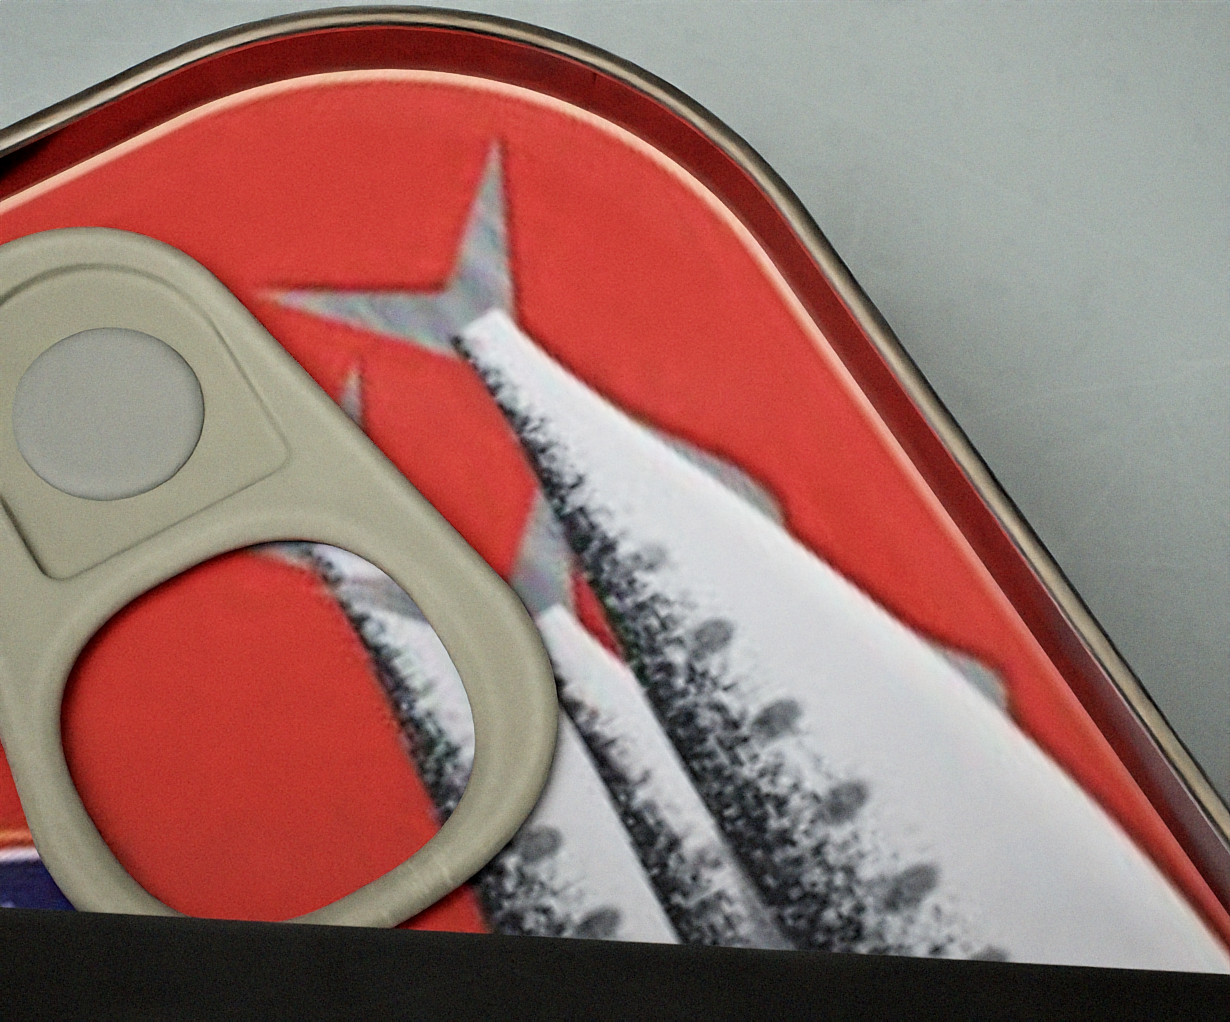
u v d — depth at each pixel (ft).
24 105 0.541
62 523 0.416
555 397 0.431
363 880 0.402
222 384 0.425
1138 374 0.533
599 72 0.440
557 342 0.434
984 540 0.420
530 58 0.443
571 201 0.443
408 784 0.408
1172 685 0.511
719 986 0.223
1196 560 0.520
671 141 0.442
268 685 0.412
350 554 0.420
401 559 0.414
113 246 0.430
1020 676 0.417
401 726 0.411
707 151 0.439
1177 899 0.406
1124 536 0.521
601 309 0.436
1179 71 0.557
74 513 0.417
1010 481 0.524
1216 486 0.525
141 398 0.422
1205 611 0.516
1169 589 0.517
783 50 0.554
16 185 0.435
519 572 0.420
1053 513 0.522
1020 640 0.419
